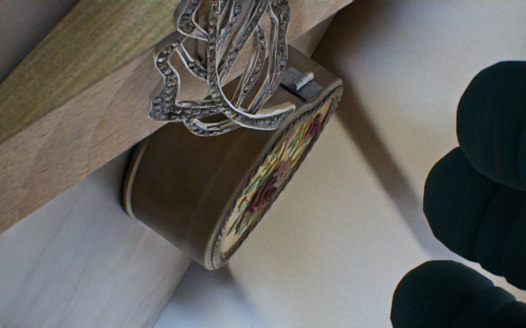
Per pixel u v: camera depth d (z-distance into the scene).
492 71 0.104
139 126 0.245
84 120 0.223
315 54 0.482
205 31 0.216
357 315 0.511
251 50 0.255
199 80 0.248
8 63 0.208
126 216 0.360
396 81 0.472
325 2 0.262
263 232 0.517
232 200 0.312
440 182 0.125
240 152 0.310
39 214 0.280
